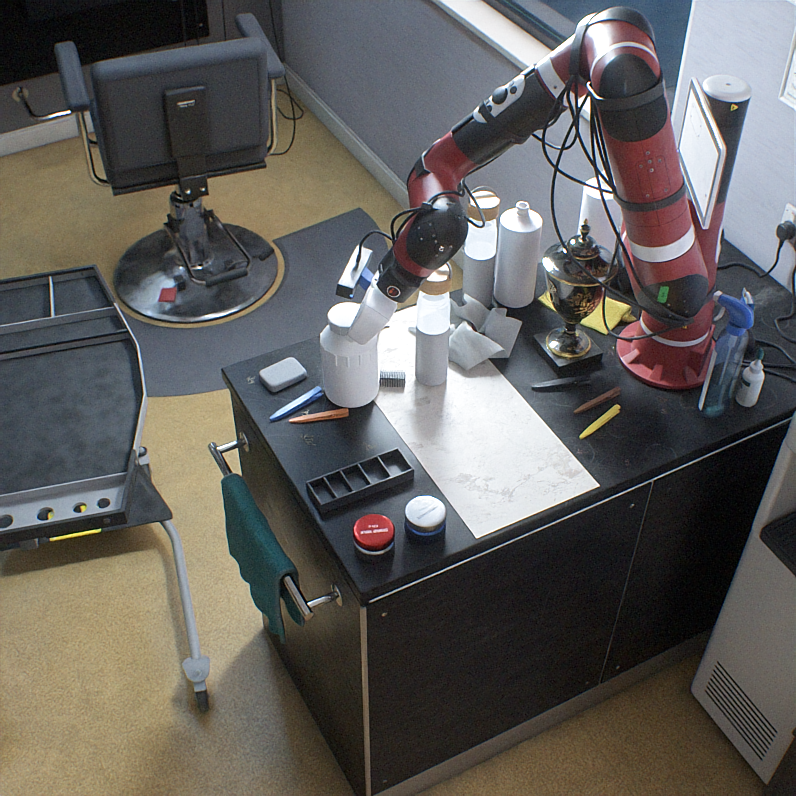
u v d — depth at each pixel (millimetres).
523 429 2063
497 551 1903
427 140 3740
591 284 2013
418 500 1872
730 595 2307
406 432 2055
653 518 2108
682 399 2128
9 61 4092
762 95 2256
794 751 2145
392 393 2130
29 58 4124
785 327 2288
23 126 4311
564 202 3099
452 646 2047
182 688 2616
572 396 2131
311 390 2112
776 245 2377
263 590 2114
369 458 1977
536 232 2192
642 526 2113
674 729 2546
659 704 2595
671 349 2123
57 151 4352
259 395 2125
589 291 2031
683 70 2453
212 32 4451
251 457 2196
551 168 3099
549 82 1737
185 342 3500
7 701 2577
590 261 2022
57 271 2561
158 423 3256
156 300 3628
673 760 2488
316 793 2426
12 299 2530
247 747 2506
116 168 3099
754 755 2420
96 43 4219
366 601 1815
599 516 1999
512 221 2188
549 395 2132
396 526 1896
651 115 1587
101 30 4194
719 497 2192
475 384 2150
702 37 2358
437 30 3414
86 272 2585
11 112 4248
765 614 2211
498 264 2270
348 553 1852
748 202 2411
